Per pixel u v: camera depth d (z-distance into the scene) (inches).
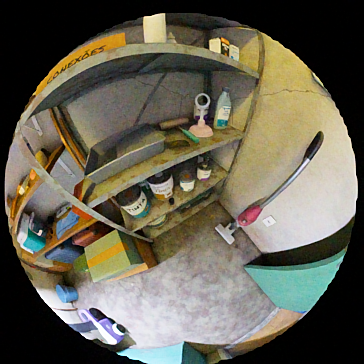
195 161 36.56
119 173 13.64
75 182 19.61
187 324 18.18
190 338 13.18
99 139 17.66
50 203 16.19
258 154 20.63
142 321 18.22
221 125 19.65
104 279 16.32
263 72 7.99
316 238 10.11
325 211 8.05
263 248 30.54
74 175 18.27
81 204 10.03
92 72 4.27
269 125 14.59
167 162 14.41
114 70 6.90
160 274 31.18
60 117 8.66
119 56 2.89
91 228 24.02
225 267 31.28
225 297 24.05
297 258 15.76
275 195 15.79
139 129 18.49
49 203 15.90
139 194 20.62
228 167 32.55
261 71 7.67
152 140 14.74
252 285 24.83
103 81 9.52
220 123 19.22
